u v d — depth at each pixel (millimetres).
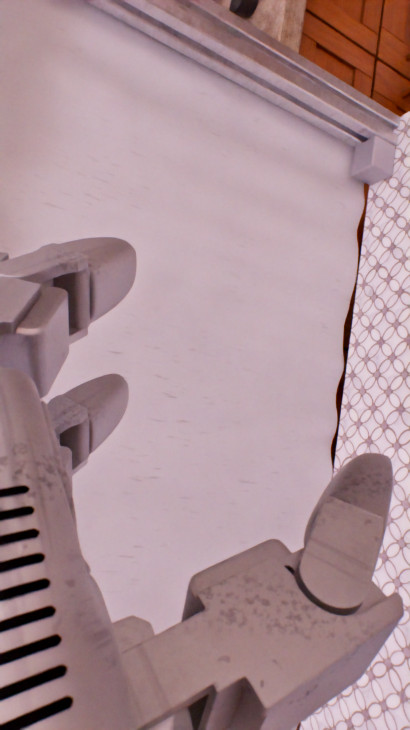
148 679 77
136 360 489
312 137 600
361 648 88
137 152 496
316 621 88
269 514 560
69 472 158
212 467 520
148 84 508
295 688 79
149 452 489
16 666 57
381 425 542
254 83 539
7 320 106
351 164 631
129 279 162
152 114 501
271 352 560
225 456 528
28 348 110
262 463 548
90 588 71
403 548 487
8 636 58
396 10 850
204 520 519
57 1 461
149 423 493
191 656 81
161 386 495
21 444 76
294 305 587
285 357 570
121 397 191
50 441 83
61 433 177
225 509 532
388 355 553
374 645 93
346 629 88
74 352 460
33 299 117
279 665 81
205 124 535
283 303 580
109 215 478
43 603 62
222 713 85
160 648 81
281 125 580
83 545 457
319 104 555
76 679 60
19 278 123
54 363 122
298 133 591
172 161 514
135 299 490
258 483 549
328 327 613
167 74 515
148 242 496
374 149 590
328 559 100
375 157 590
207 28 483
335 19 782
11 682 56
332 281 609
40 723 55
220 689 77
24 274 125
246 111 559
